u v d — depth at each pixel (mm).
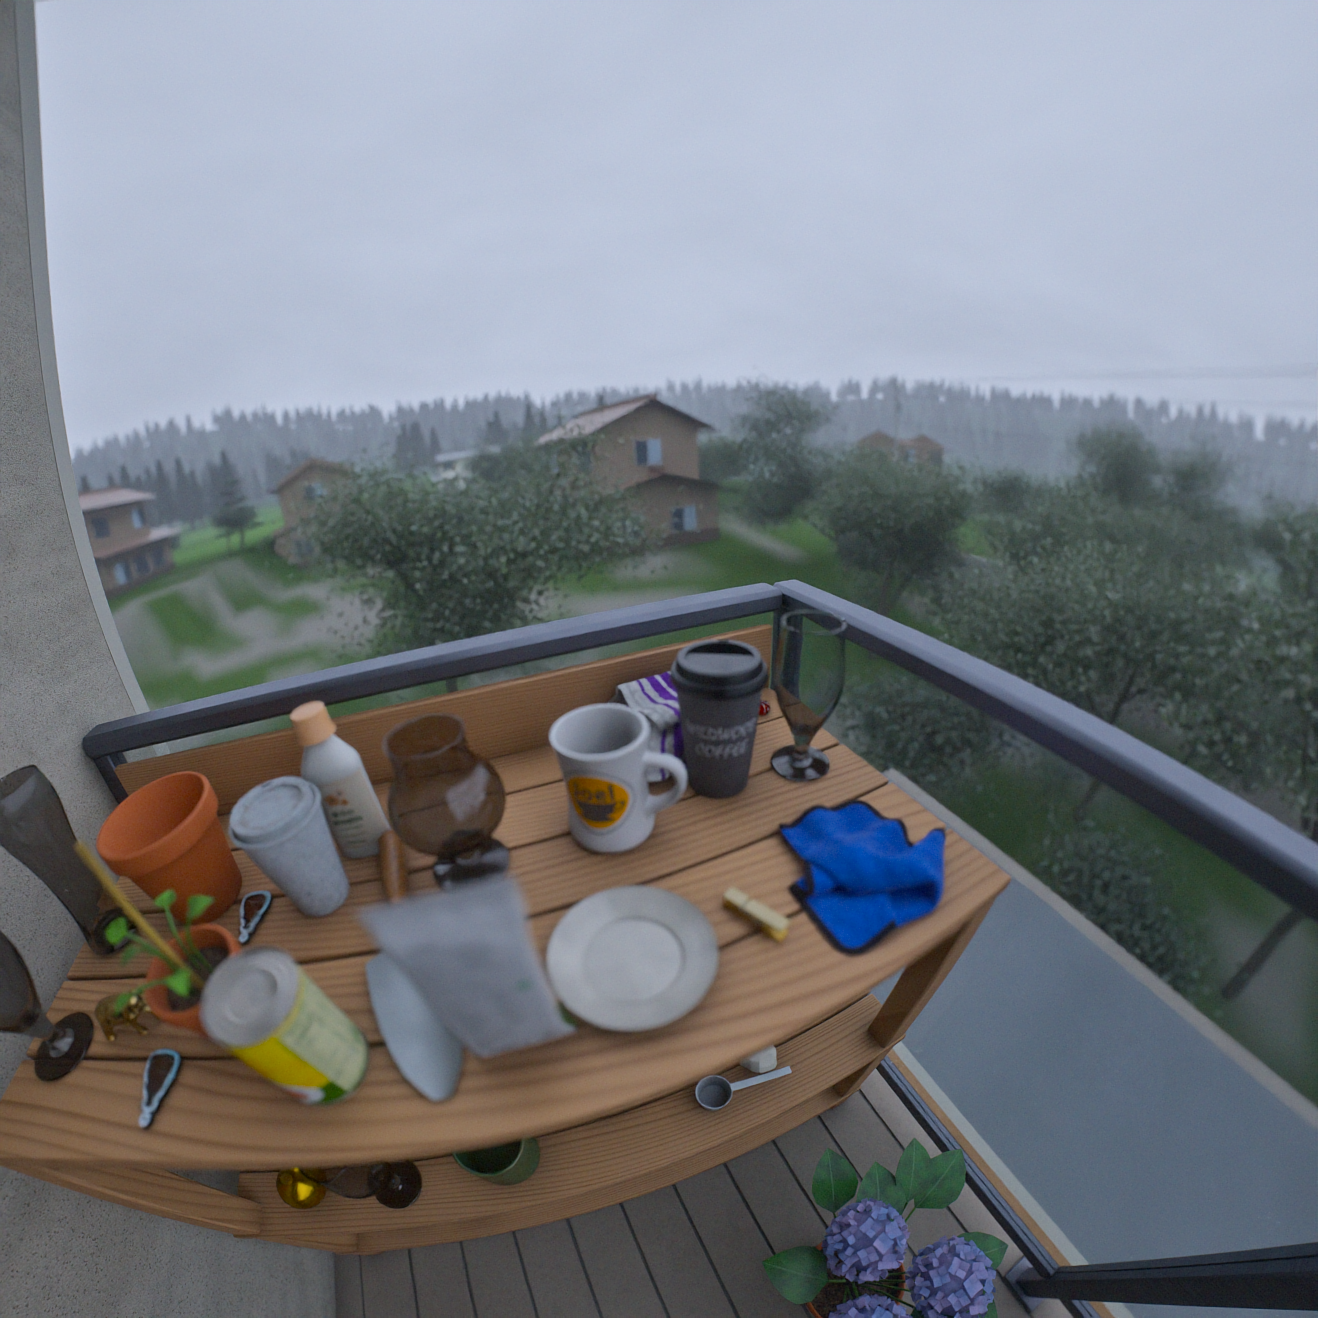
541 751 605
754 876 402
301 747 492
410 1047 250
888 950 311
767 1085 466
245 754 465
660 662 631
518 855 442
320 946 327
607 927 357
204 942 248
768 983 303
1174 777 231
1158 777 239
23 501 291
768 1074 461
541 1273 380
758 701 463
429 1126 204
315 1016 207
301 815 330
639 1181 494
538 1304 331
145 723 416
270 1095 196
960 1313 168
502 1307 320
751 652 473
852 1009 548
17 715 274
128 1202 133
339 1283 301
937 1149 502
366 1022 269
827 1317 256
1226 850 178
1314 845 130
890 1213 289
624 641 628
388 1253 369
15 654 281
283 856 314
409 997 291
